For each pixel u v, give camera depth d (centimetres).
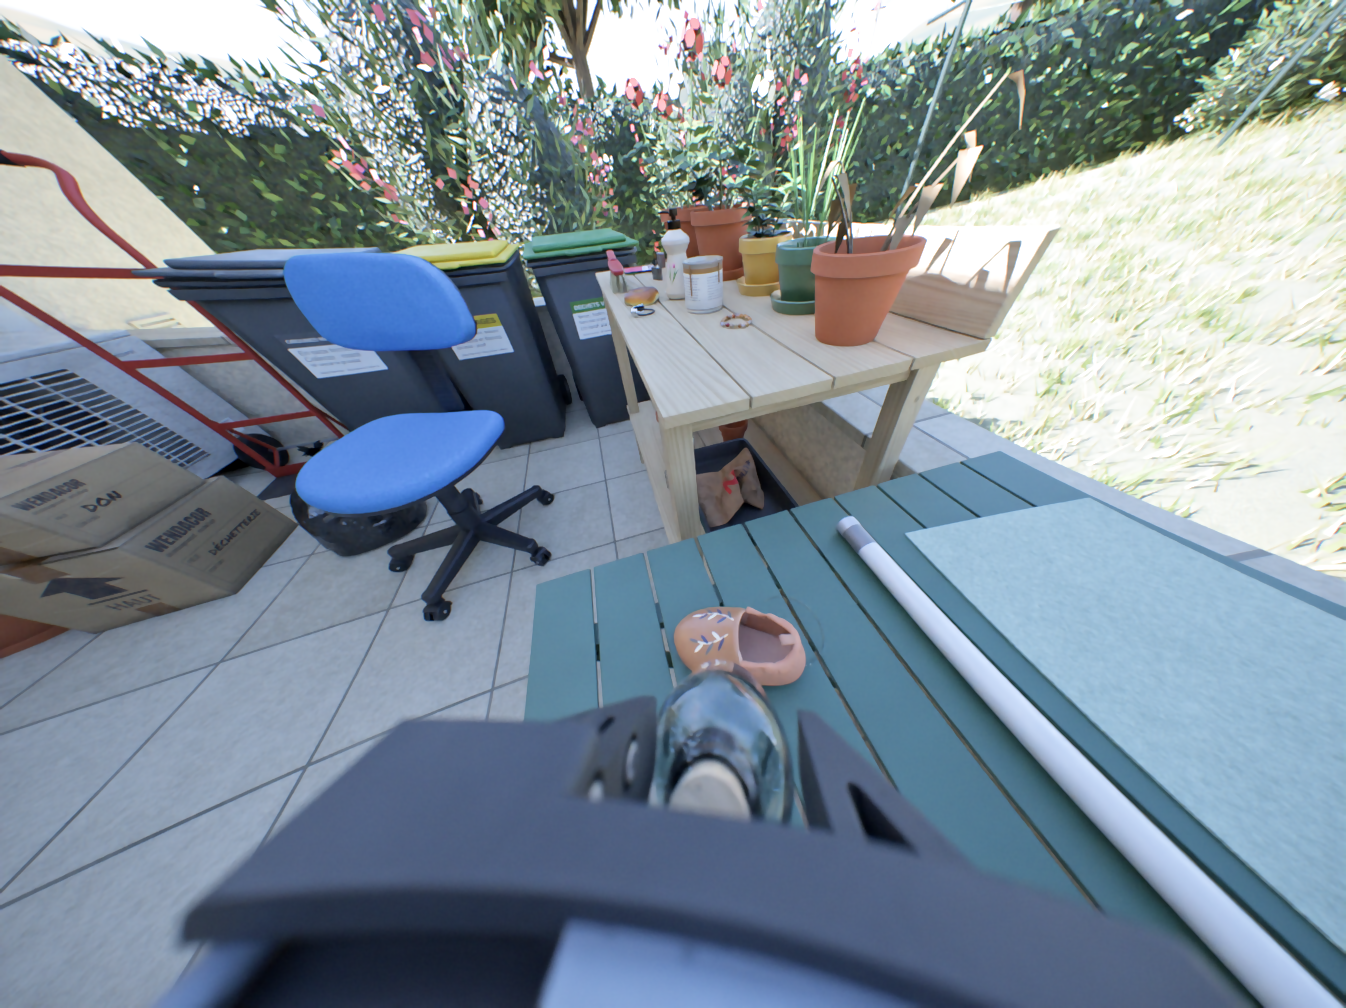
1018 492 44.3
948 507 43.3
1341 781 26.0
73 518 114.3
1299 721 27.9
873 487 47.0
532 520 148.5
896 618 33.5
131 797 95.1
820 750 7.4
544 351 186.7
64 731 108.9
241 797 90.7
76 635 131.0
